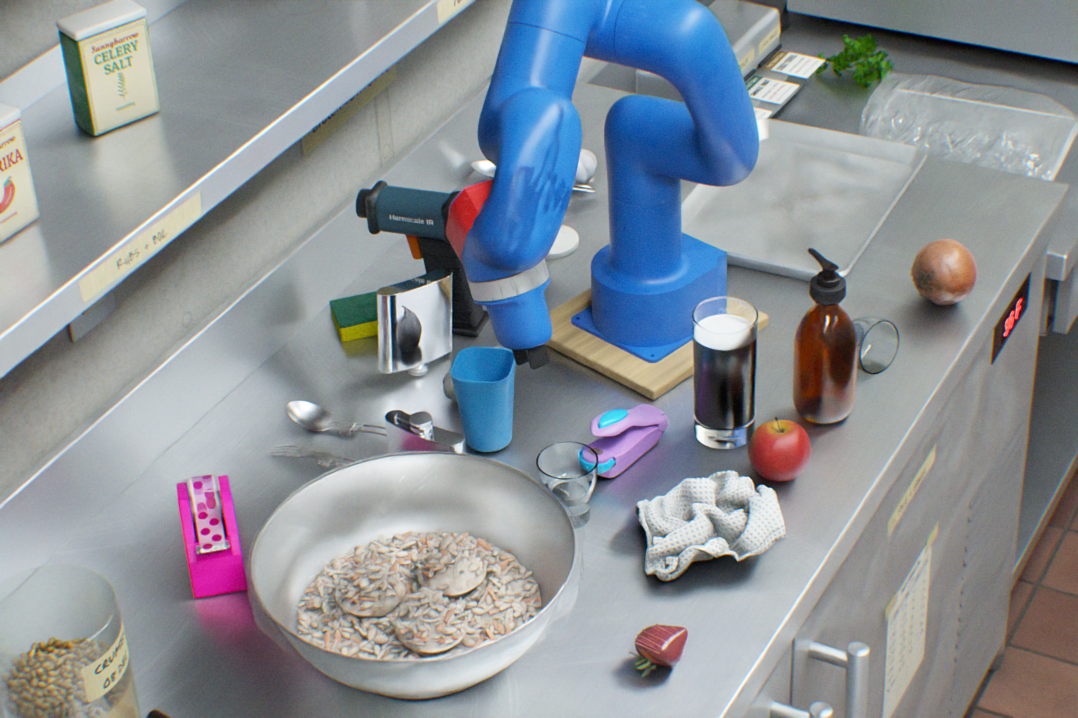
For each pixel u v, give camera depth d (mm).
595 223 2615
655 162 2231
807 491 2157
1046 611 3314
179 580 2089
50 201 1798
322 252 2457
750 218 2600
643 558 2083
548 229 1968
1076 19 3088
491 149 2003
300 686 1955
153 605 2059
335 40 2029
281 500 2188
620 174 2263
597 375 2346
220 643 2009
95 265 1713
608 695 1925
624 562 2079
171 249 2217
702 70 2047
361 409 2314
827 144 2732
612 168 2268
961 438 2478
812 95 3122
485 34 2712
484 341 2412
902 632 2450
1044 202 2605
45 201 1799
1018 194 2624
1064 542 3450
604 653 1972
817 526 2110
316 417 2302
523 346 2040
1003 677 3197
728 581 2048
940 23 3199
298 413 2299
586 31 2012
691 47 2027
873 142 2705
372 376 2366
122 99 1890
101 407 2174
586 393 2318
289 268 2402
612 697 1923
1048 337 3591
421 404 2317
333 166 2463
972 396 2476
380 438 2269
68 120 1921
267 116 1906
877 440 2222
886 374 2320
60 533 2135
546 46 1988
